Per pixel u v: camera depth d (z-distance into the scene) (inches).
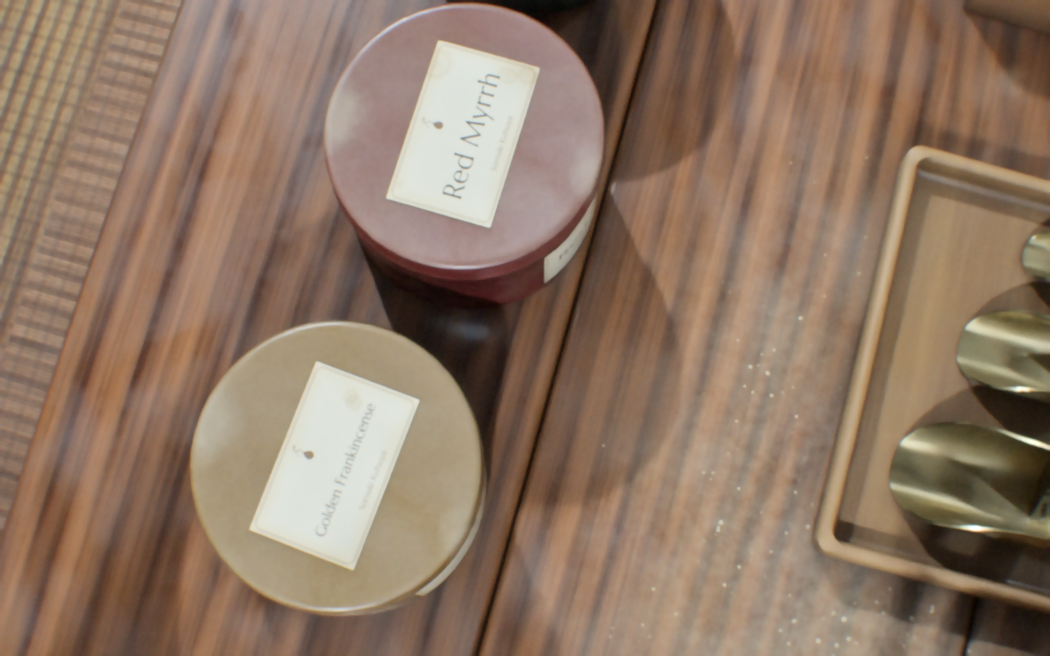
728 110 29.03
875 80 29.14
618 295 28.30
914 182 27.88
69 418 27.90
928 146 28.86
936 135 28.90
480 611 27.13
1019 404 27.54
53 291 65.43
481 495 24.85
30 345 64.95
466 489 24.31
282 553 24.13
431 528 24.19
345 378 24.68
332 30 29.44
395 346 24.80
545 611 27.12
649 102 29.08
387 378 24.70
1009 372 27.62
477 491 24.31
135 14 68.08
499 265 25.10
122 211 28.72
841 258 28.41
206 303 28.33
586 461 27.67
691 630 27.03
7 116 67.13
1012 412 27.51
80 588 27.25
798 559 27.27
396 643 27.02
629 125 29.00
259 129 29.03
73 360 28.13
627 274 28.38
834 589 27.15
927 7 29.45
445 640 27.02
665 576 27.23
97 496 27.60
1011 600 26.28
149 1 68.21
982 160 28.79
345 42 29.38
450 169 25.40
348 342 24.83
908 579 27.17
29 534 27.46
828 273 28.36
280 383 24.69
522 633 27.04
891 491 27.15
